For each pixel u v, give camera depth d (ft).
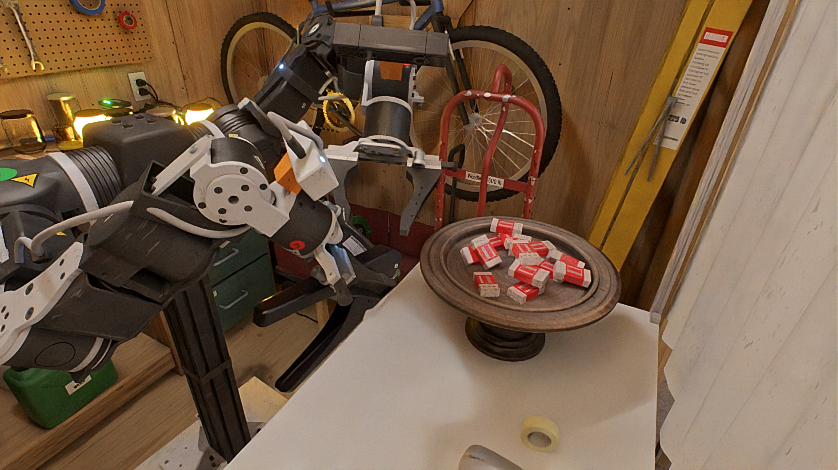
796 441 1.039
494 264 2.529
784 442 1.117
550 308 2.184
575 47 5.495
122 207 1.004
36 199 1.514
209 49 6.914
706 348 1.912
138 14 5.774
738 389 1.560
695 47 3.491
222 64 6.929
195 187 1.053
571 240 2.816
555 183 6.386
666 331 2.802
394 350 2.682
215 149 1.112
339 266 1.279
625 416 2.313
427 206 7.683
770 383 1.254
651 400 2.410
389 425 2.221
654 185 4.034
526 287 2.339
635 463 2.081
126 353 5.351
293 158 1.166
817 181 1.397
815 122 1.621
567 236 2.855
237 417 2.878
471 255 2.578
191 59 6.690
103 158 1.739
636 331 2.903
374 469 2.015
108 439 4.896
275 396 3.638
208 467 3.002
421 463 2.048
